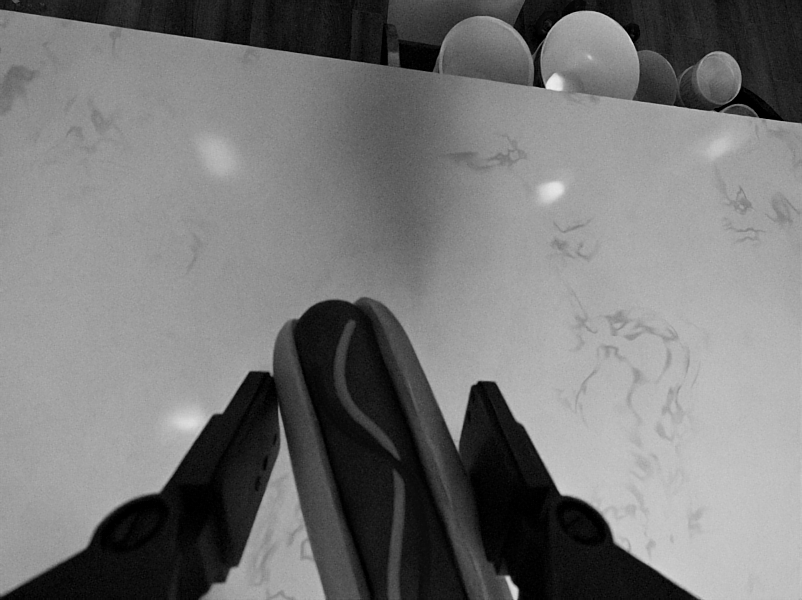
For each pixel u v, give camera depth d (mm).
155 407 206
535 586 71
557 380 250
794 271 304
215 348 217
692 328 276
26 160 220
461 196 265
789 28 1789
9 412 194
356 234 246
